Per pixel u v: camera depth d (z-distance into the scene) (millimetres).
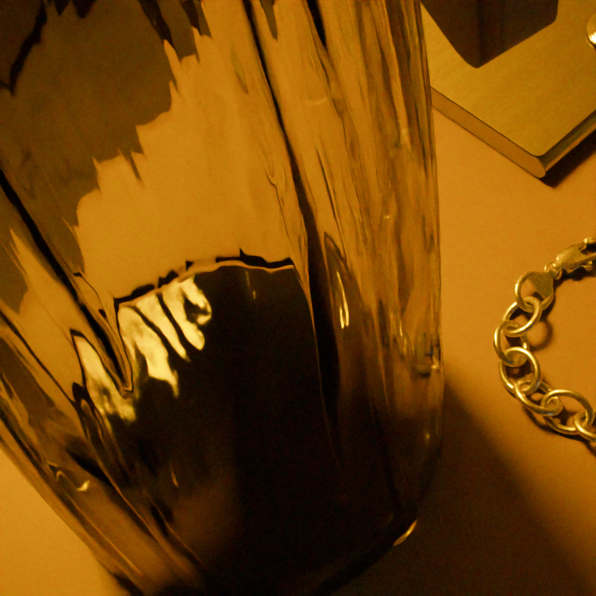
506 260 218
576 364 203
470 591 181
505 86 236
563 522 186
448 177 232
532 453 194
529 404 194
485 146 236
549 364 204
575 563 182
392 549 187
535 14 69
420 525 189
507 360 200
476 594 181
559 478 191
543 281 211
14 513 199
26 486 202
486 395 202
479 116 232
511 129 228
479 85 237
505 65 239
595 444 193
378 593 183
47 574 191
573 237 219
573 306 210
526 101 232
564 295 212
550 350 205
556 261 215
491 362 205
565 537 184
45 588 190
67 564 192
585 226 221
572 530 185
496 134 230
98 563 191
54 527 196
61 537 195
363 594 183
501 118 230
